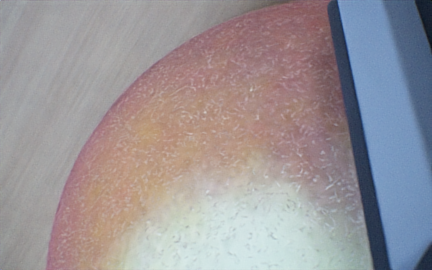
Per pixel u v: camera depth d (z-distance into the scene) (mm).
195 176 85
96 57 138
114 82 140
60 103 142
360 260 79
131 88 106
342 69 74
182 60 100
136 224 86
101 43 136
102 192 93
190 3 132
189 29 135
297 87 88
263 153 84
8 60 138
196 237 82
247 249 80
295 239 80
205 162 86
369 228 60
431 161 57
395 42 68
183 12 133
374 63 69
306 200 81
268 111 87
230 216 82
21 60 138
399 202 58
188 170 86
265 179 82
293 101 87
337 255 79
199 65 97
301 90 87
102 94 141
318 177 82
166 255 83
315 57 91
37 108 143
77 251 93
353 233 79
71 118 144
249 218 81
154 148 90
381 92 66
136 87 104
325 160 82
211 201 83
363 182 63
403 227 57
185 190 85
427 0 74
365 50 72
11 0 133
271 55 93
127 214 88
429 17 73
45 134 146
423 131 60
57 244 100
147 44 136
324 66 89
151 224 85
